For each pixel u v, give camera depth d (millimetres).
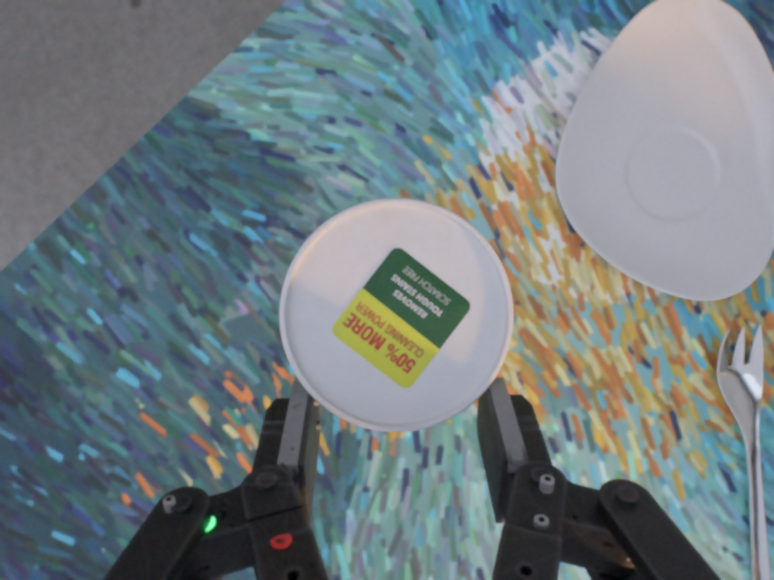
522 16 365
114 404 350
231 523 144
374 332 181
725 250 357
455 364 182
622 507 141
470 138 362
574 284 363
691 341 365
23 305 349
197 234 354
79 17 1114
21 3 1110
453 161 361
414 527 356
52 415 348
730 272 353
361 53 360
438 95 362
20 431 347
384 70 361
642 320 364
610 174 357
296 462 156
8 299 349
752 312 367
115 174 353
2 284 349
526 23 365
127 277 352
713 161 361
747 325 367
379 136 360
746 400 361
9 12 1109
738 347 358
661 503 362
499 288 183
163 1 1121
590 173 356
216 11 1125
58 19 1112
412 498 356
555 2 366
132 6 1118
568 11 366
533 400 360
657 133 360
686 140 361
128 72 1116
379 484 355
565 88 365
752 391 362
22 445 347
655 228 358
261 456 163
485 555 357
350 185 358
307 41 359
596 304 363
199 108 356
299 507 142
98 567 348
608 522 141
